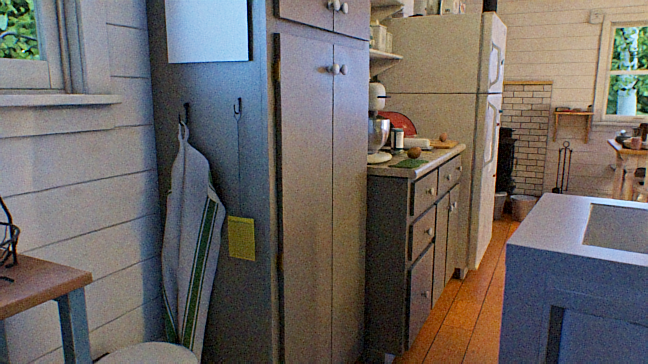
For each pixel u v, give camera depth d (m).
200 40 1.279
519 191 5.567
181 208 1.383
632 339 1.040
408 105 2.982
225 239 1.380
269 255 1.318
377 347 2.072
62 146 1.169
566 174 5.335
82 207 1.234
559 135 5.298
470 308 2.648
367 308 2.060
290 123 1.314
